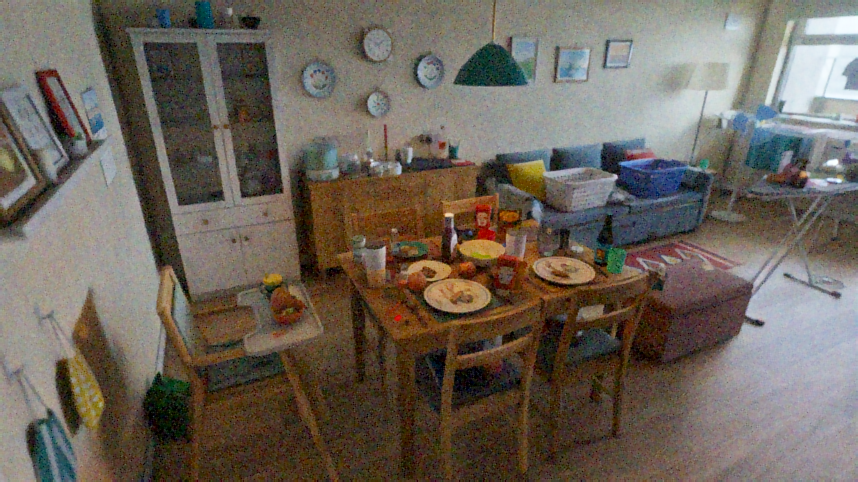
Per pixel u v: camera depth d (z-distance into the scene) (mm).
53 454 1053
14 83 1310
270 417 2284
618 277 2051
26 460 1004
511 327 1578
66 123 1565
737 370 2615
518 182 3972
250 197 3176
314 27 3276
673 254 4059
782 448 2110
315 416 1862
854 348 2807
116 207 2273
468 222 3951
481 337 1538
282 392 1744
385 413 2308
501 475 1974
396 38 3547
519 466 1975
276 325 1747
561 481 1948
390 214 2538
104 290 1812
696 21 4785
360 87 3563
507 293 1875
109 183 2195
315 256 3542
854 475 1979
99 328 1665
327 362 2681
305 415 1782
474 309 1750
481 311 1783
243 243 3265
